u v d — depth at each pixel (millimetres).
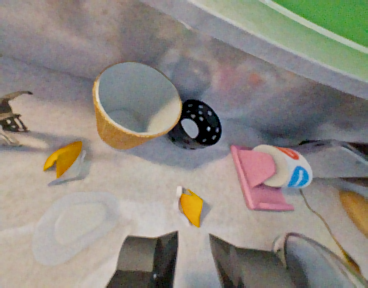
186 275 216
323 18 189
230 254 98
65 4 186
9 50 246
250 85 283
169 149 289
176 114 194
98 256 191
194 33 205
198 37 209
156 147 280
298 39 150
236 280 92
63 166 203
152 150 275
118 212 214
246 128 407
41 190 197
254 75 262
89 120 257
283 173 271
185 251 226
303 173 277
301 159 290
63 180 208
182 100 330
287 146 436
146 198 236
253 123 398
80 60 252
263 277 82
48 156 215
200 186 279
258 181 293
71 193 205
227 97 314
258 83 278
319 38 178
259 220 295
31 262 174
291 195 354
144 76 227
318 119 367
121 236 206
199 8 104
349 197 404
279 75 261
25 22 208
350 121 366
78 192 208
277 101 319
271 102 322
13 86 240
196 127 313
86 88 282
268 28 134
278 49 128
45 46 235
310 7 180
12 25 213
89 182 218
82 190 211
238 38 120
